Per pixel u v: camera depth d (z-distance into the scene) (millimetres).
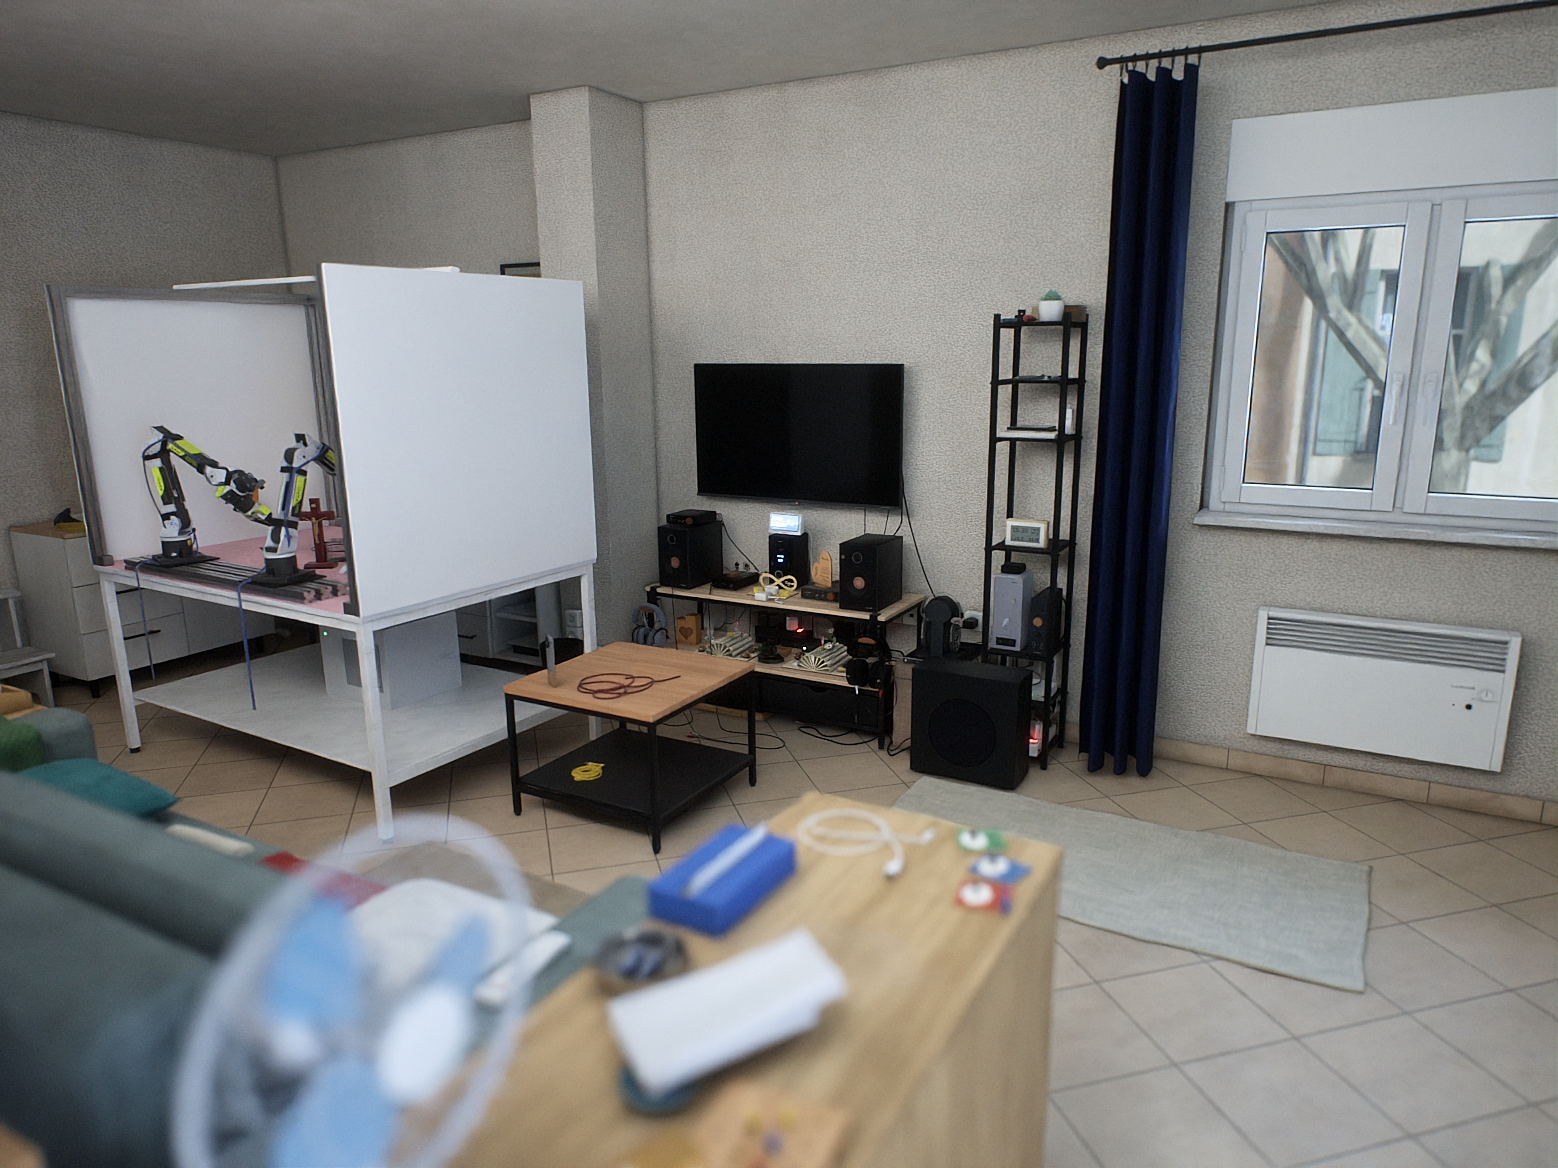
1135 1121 2059
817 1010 1221
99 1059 1103
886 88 3854
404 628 3767
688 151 4309
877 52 3637
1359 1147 1988
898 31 3396
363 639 3070
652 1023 1112
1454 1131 2026
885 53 3650
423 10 3147
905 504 4107
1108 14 3238
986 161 3733
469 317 3243
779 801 3520
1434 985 2486
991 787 3618
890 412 3987
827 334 4177
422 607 3226
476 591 3405
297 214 5520
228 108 4398
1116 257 3444
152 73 3835
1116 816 3372
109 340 3786
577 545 3779
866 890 1491
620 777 3430
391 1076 733
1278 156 3295
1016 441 3894
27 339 4593
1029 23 3322
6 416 4554
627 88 4113
